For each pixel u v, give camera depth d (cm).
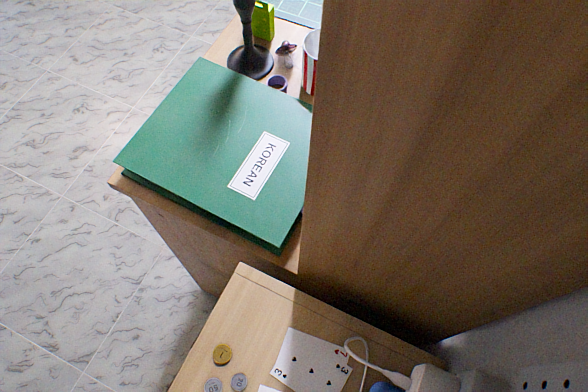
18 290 136.4
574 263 29.0
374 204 35.1
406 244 38.6
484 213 28.9
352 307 68.3
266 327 55.8
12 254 141.7
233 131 71.5
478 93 20.7
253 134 71.3
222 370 53.4
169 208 69.7
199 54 182.5
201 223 68.6
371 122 26.3
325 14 20.9
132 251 143.0
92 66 178.5
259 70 81.8
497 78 19.4
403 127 25.3
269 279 58.7
